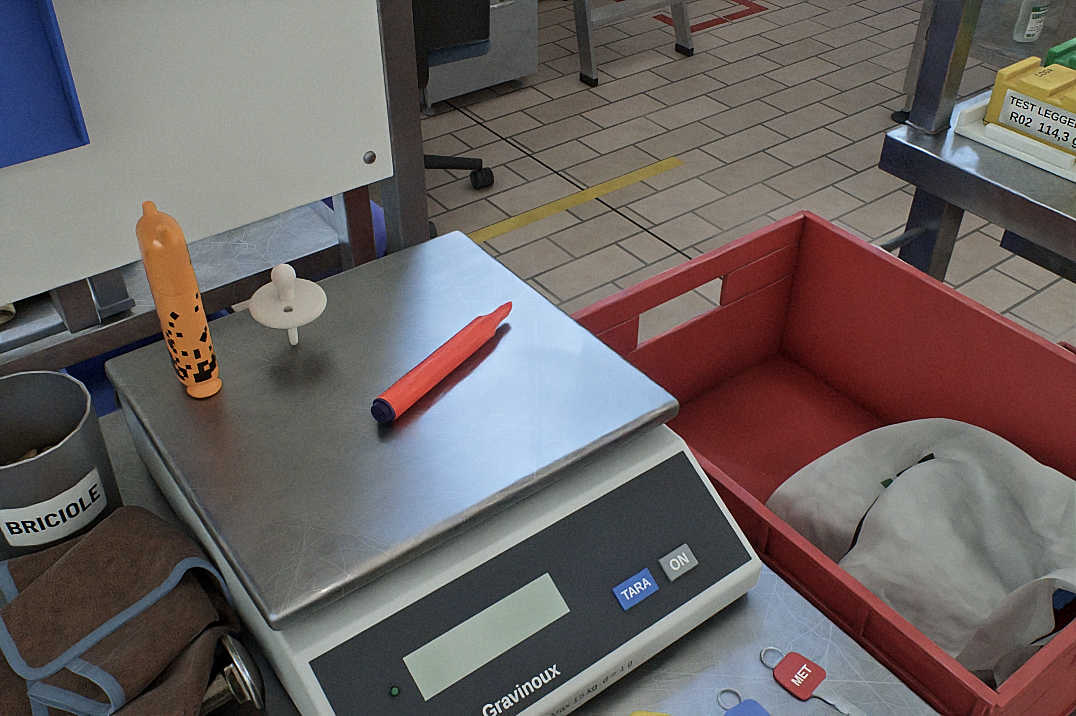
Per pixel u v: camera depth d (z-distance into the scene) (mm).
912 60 2961
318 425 552
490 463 530
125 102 565
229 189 631
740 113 3108
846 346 936
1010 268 2448
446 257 682
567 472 536
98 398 1257
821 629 555
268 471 525
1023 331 781
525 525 525
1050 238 919
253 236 940
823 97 3199
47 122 520
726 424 932
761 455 900
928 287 835
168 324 541
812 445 910
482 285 656
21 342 795
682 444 575
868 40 3566
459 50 2348
